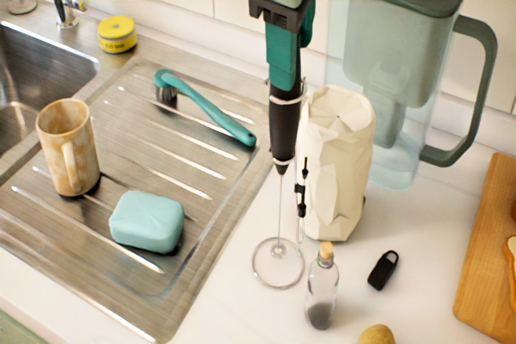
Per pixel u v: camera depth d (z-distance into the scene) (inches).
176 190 30.35
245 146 33.23
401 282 25.81
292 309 24.63
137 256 26.76
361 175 24.88
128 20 41.43
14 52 44.66
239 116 35.30
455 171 31.61
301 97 20.33
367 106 25.09
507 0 29.18
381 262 25.95
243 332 23.73
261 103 36.09
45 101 45.45
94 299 24.65
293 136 21.54
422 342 23.51
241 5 38.53
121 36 39.75
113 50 40.13
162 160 32.17
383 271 25.56
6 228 27.76
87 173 29.37
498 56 30.88
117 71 38.67
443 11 23.73
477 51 31.36
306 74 37.73
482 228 27.27
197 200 29.80
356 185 24.91
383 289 25.50
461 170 31.68
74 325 23.86
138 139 33.48
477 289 24.56
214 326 23.93
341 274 26.09
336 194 24.94
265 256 26.82
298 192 24.46
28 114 46.45
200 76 38.35
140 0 42.61
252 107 36.18
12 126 45.21
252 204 29.41
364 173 25.09
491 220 27.67
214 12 40.22
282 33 17.39
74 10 43.24
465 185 30.76
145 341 23.35
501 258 25.89
